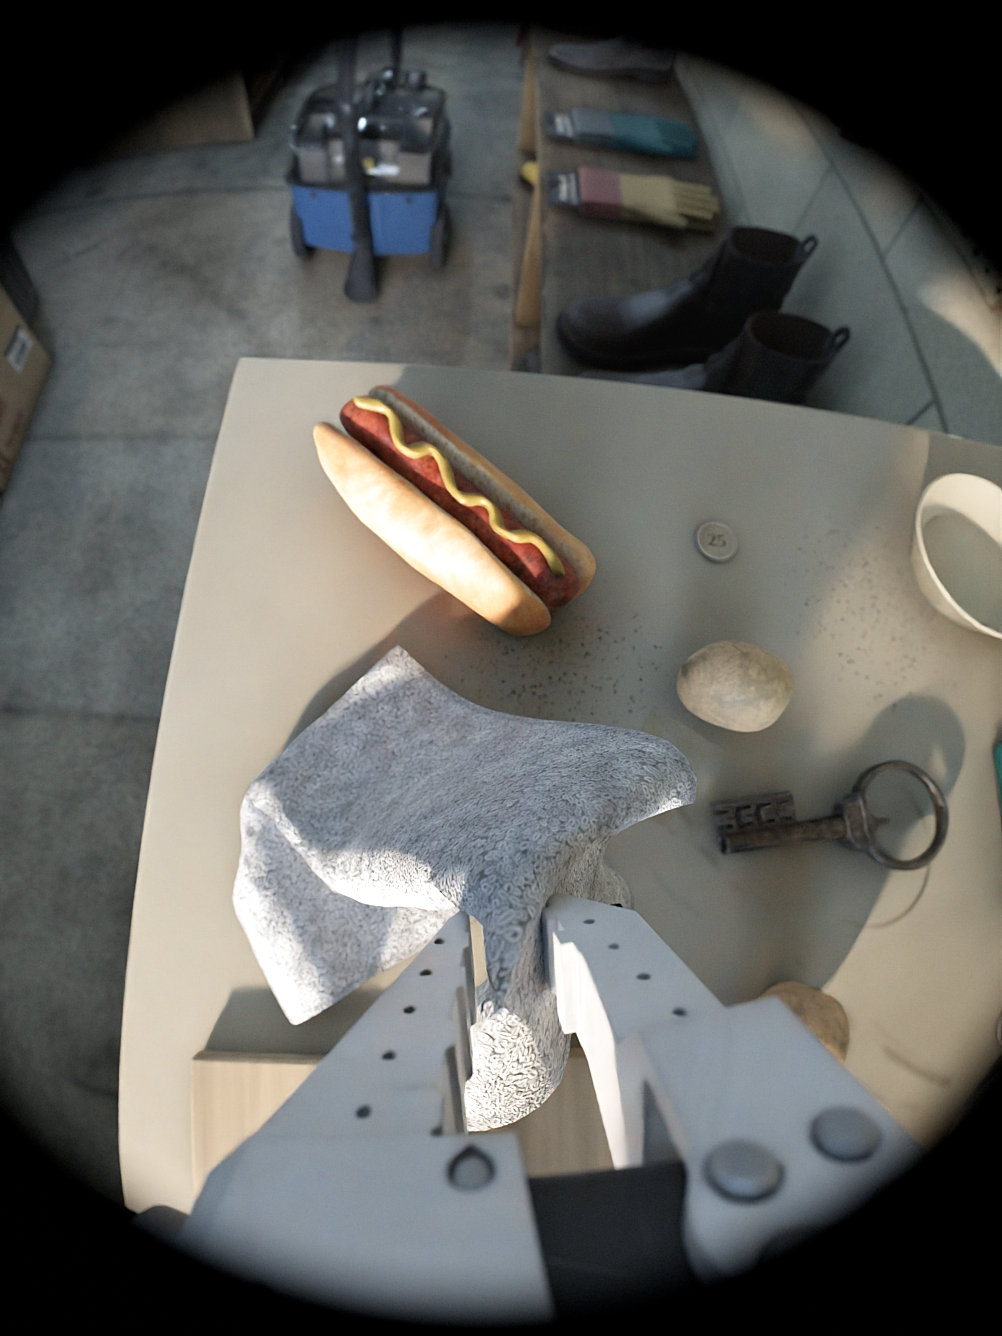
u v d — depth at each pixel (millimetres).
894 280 521
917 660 305
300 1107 61
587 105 975
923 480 341
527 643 290
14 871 1036
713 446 333
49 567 1214
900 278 511
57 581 1207
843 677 298
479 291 1523
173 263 1491
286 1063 221
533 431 326
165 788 257
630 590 302
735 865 267
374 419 264
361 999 240
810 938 260
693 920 259
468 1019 90
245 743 266
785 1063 50
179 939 240
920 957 260
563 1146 219
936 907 267
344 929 239
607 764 138
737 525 319
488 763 188
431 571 267
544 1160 217
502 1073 103
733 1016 58
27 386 1282
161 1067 224
